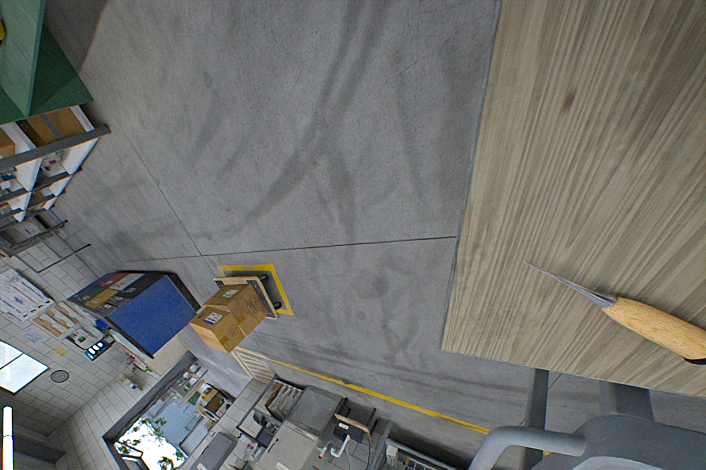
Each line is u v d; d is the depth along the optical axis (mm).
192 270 2398
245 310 1713
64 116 1426
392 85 709
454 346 345
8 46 933
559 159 172
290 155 1025
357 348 1791
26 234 4152
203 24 858
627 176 161
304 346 2246
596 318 228
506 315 272
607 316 222
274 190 1195
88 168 2069
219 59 910
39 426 5193
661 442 277
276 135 997
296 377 2976
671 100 135
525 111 165
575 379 1045
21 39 868
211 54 913
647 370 235
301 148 980
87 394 5737
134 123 1391
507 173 191
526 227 208
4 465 2972
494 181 199
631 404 311
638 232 176
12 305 4483
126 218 2371
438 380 1547
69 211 3183
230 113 1037
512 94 163
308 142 949
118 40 1078
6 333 4516
